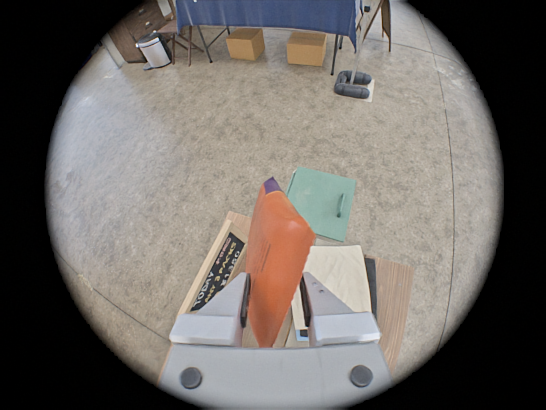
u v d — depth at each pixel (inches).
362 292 14.82
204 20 62.72
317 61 71.61
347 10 47.89
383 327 14.10
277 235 3.91
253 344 14.58
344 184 30.35
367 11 44.06
